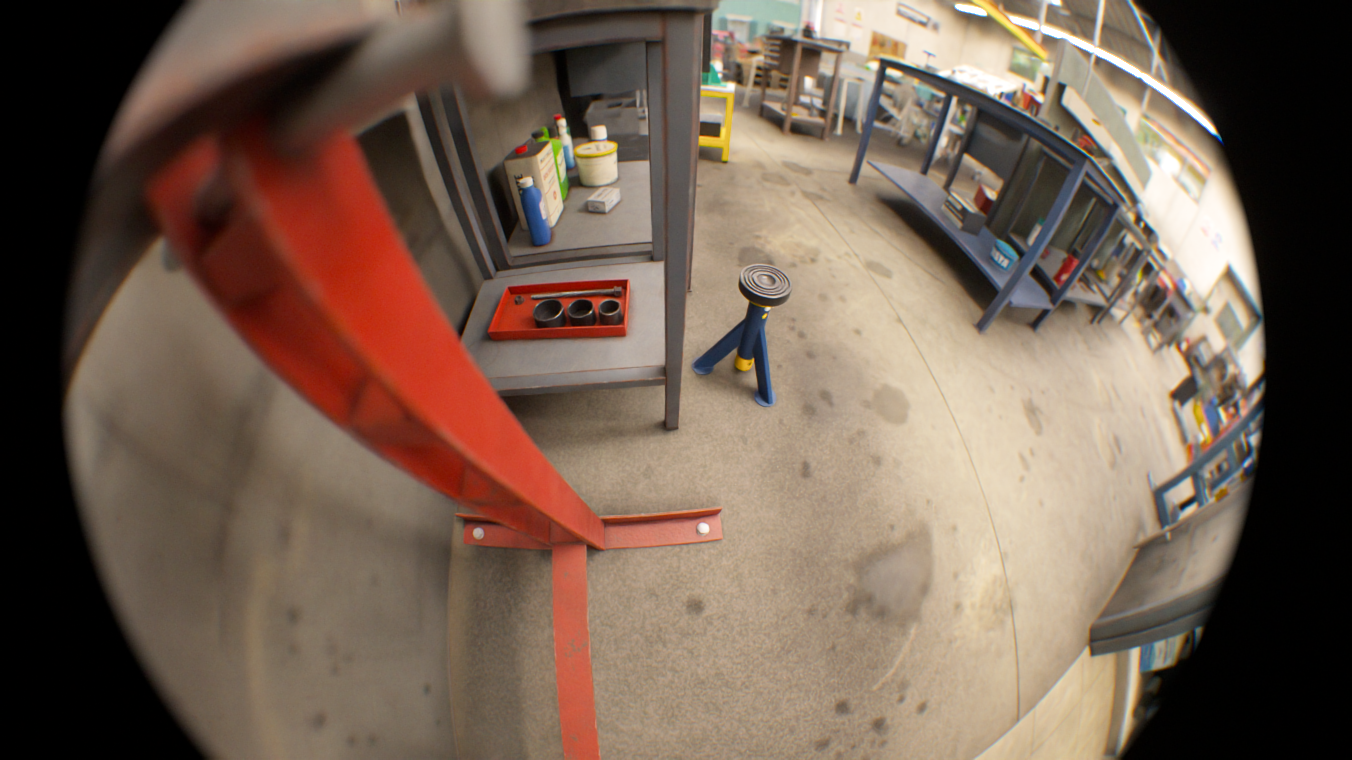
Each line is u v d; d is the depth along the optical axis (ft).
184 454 0.297
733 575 1.966
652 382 2.073
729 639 1.703
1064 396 2.594
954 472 2.251
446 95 1.652
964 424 2.523
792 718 1.305
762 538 2.109
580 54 4.914
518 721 1.287
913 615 1.614
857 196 5.377
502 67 0.191
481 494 0.950
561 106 6.007
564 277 2.645
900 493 2.210
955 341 3.175
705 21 3.980
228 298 0.212
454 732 1.122
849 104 9.941
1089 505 1.643
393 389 0.411
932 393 2.757
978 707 0.924
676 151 0.981
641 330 2.280
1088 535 1.444
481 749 1.084
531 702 1.393
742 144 6.877
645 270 2.670
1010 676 0.975
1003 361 2.985
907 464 2.351
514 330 2.173
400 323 0.428
